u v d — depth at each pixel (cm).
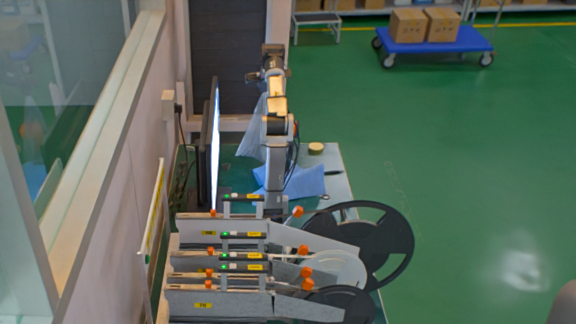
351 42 537.9
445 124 397.2
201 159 165.4
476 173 344.8
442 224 305.9
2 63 432.9
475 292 263.5
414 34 471.2
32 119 435.0
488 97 428.6
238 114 238.8
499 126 391.2
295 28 526.3
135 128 148.6
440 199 324.7
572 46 503.5
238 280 123.9
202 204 195.7
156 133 187.0
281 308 123.3
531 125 390.2
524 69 467.7
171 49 225.9
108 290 119.4
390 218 138.6
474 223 305.3
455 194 328.0
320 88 456.2
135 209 150.0
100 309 112.5
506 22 562.9
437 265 279.7
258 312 124.7
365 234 142.7
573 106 410.1
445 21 462.5
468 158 359.2
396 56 504.0
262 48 159.5
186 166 220.1
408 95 438.0
